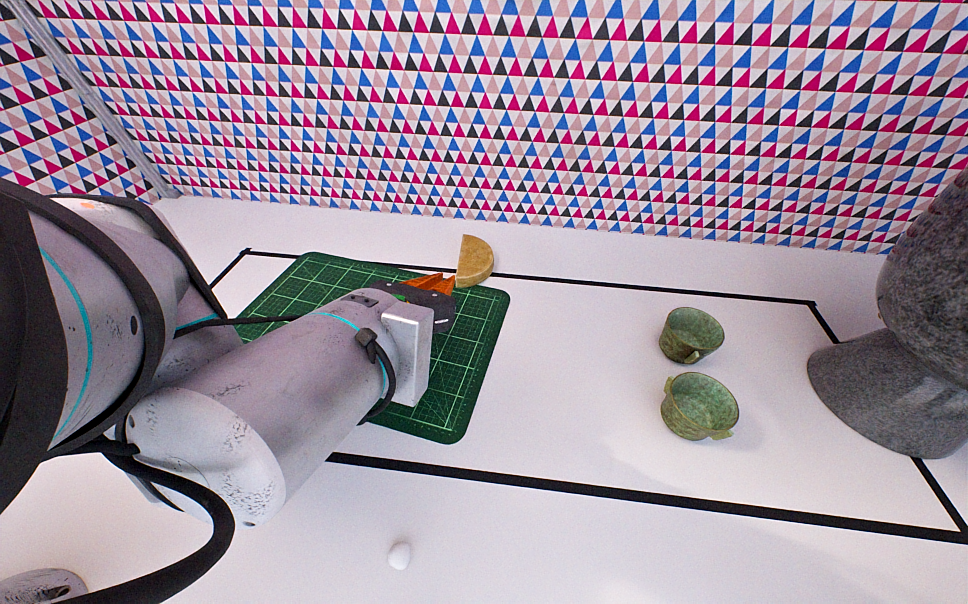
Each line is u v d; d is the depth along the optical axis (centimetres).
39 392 7.7
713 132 57.8
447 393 48.1
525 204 73.0
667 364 52.1
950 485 41.0
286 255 68.7
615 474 41.4
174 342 22.3
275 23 54.4
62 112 63.9
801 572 35.2
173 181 80.9
